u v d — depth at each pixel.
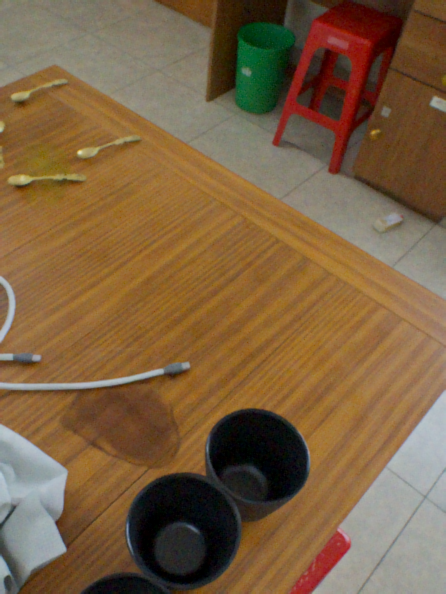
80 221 0.661
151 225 0.662
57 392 0.519
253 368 0.545
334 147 1.892
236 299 0.598
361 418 0.517
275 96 2.121
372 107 1.891
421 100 1.569
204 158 0.745
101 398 0.517
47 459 0.462
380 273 0.630
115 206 0.679
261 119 2.150
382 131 1.715
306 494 0.470
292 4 2.200
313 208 1.848
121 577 0.344
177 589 0.344
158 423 0.504
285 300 0.600
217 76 2.141
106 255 0.629
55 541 0.386
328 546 0.742
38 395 0.516
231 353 0.555
